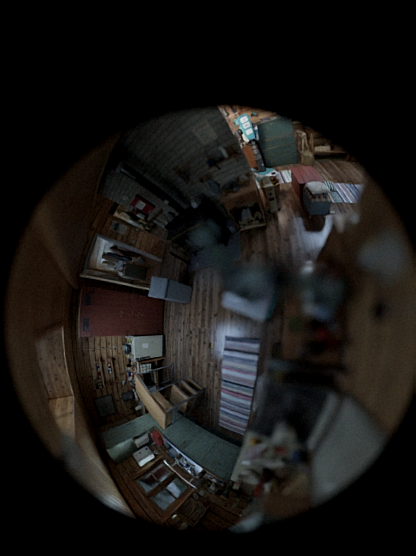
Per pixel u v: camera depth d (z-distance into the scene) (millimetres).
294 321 675
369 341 266
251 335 1631
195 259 2309
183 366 2384
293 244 1285
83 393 1321
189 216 1362
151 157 513
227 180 978
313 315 598
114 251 2077
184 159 636
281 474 427
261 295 912
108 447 814
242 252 1734
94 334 1413
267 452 590
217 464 1034
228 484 711
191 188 1120
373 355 230
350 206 629
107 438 968
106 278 1398
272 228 1439
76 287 1156
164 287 1753
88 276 1108
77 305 1380
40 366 445
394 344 124
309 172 633
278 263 280
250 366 1605
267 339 1503
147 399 1487
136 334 2166
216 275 1999
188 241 1747
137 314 2173
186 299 2215
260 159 931
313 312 598
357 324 373
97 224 1347
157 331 2636
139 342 2155
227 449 1342
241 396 1642
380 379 156
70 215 328
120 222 1789
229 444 1452
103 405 1647
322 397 485
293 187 1075
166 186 1024
